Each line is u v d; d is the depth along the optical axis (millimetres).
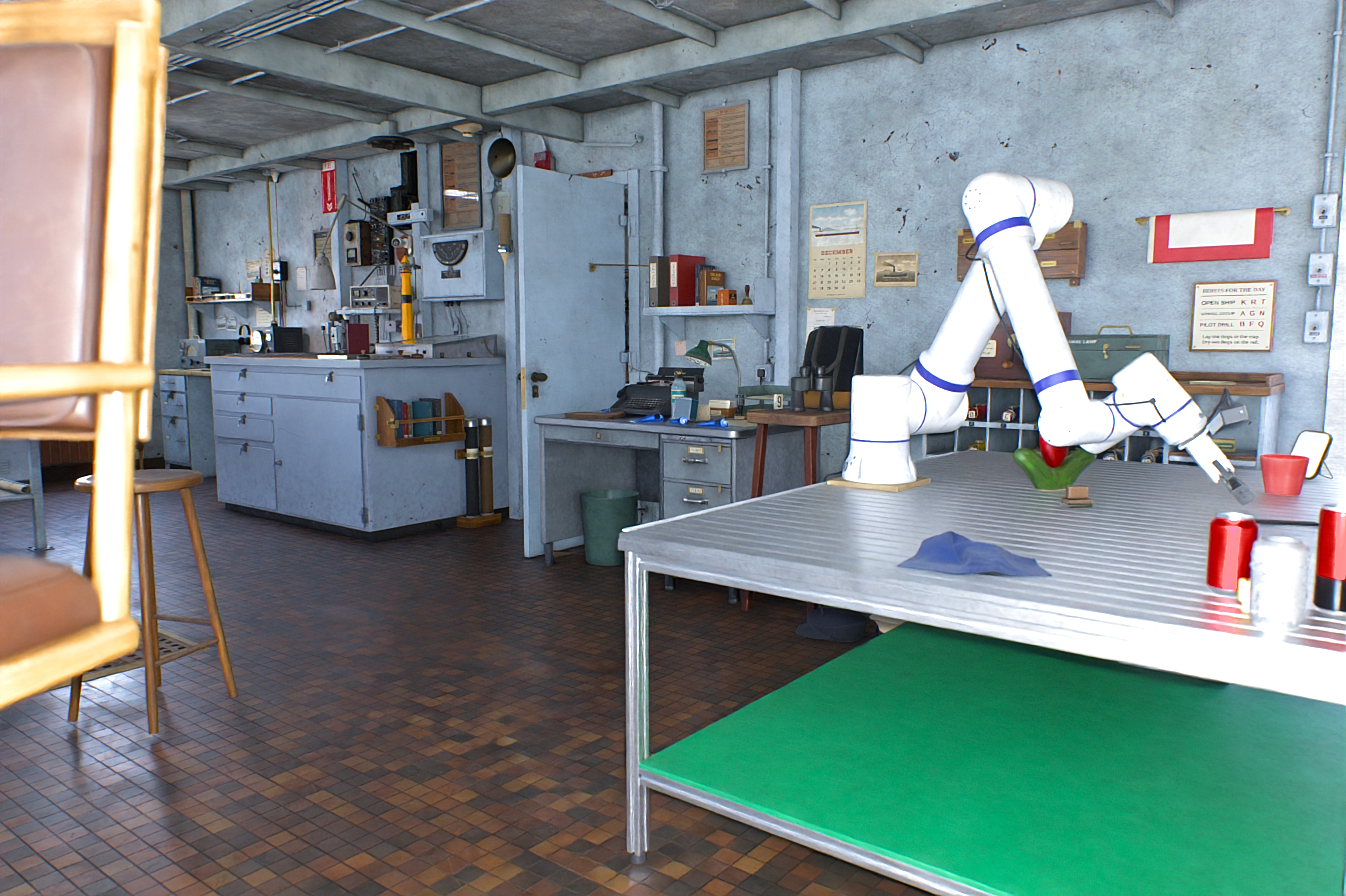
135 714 2883
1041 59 3906
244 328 7924
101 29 900
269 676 3205
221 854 2100
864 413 2581
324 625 3773
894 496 2455
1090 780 1942
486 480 5785
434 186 6292
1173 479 2735
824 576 1693
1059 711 2300
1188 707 2324
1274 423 3418
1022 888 1562
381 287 6266
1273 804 1841
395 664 3322
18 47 892
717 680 3162
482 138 5971
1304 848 1683
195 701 2986
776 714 2284
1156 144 3678
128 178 878
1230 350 3580
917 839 1715
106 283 872
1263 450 3235
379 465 5310
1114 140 3767
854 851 1718
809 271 4643
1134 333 3786
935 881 1625
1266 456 2517
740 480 4019
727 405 4546
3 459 6913
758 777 1957
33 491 5077
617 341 5310
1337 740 2133
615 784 2427
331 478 5450
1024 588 1550
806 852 2106
